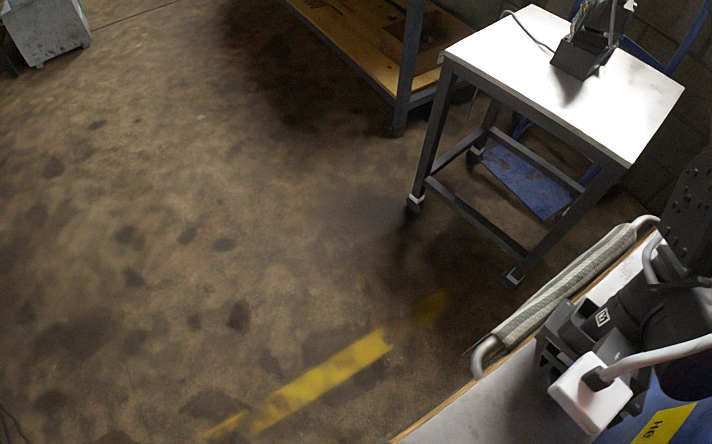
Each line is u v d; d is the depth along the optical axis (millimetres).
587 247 1275
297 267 1223
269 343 1085
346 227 1311
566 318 313
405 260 1241
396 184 1421
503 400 345
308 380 1029
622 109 706
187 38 1990
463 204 1123
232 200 1371
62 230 1288
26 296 1139
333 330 1109
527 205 1368
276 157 1491
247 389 1012
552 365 328
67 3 1723
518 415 337
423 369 1049
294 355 1067
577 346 289
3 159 1491
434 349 1081
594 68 753
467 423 334
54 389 980
